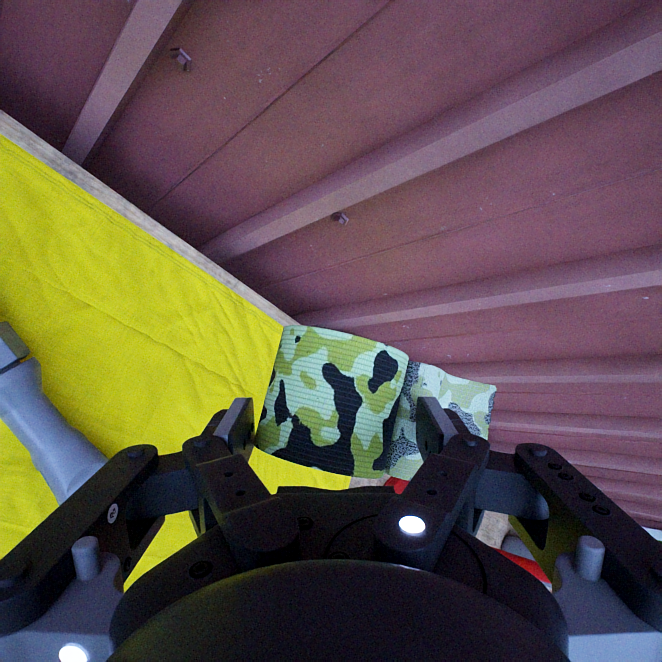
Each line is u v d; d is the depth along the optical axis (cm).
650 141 20.4
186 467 12.7
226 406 35.4
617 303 31.4
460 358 48.1
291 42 21.7
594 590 8.6
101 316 29.4
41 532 9.3
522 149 22.9
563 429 52.4
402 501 9.1
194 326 34.1
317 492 11.0
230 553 8.8
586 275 28.1
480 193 26.5
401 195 28.8
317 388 15.4
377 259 36.3
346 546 9.0
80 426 28.1
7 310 26.0
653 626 7.7
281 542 7.9
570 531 10.0
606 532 9.2
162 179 35.9
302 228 35.8
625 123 20.1
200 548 8.9
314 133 26.5
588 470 69.3
